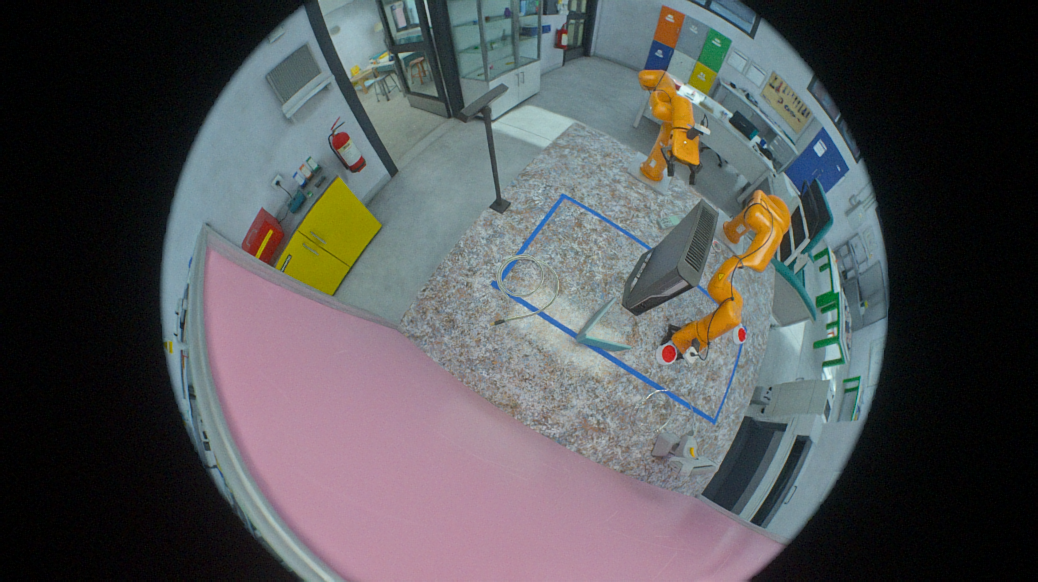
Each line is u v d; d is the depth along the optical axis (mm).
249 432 54
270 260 887
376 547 62
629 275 805
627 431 663
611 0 1421
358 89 2657
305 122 776
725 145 1483
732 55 1079
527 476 328
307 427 121
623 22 1846
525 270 815
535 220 868
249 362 101
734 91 1539
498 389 711
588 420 679
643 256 818
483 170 1897
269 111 429
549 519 214
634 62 2645
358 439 168
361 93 2771
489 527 155
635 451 640
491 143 575
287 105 512
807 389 755
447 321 769
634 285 794
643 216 879
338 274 1503
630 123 2155
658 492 511
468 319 771
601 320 767
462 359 736
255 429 62
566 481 378
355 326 457
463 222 1750
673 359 687
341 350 309
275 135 609
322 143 1034
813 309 793
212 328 64
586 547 162
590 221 868
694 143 495
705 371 706
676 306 777
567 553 144
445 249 1690
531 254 830
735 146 1391
